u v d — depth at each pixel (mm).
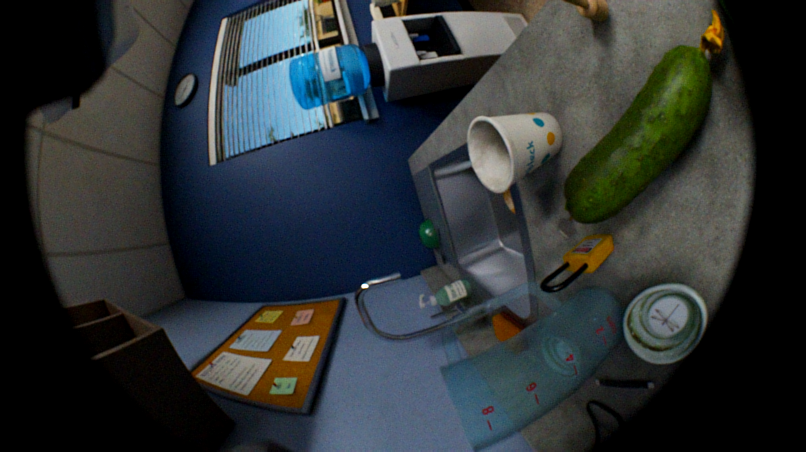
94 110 334
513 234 541
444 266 841
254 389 218
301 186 1038
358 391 277
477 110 323
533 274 235
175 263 834
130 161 666
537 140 155
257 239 957
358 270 966
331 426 152
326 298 903
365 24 1273
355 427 155
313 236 988
